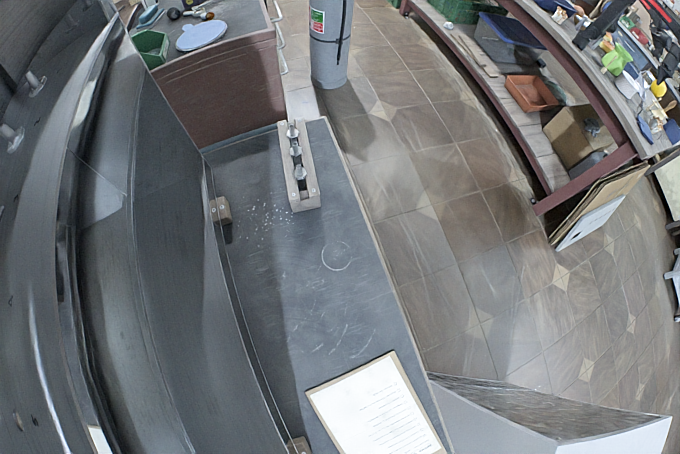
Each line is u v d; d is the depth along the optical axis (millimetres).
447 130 1402
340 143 1312
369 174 1280
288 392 422
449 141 1381
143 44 395
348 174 536
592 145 994
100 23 131
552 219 1336
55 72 112
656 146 619
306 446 383
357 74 1450
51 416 59
